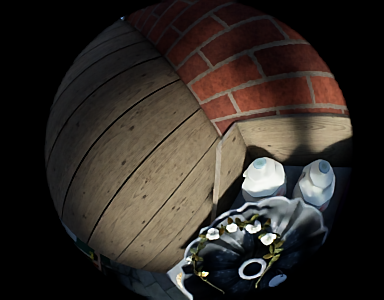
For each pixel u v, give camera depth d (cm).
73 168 11.3
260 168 17.7
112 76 16.2
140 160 23.8
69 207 7.3
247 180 21.5
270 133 23.0
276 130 21.1
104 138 17.8
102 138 17.4
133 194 22.2
